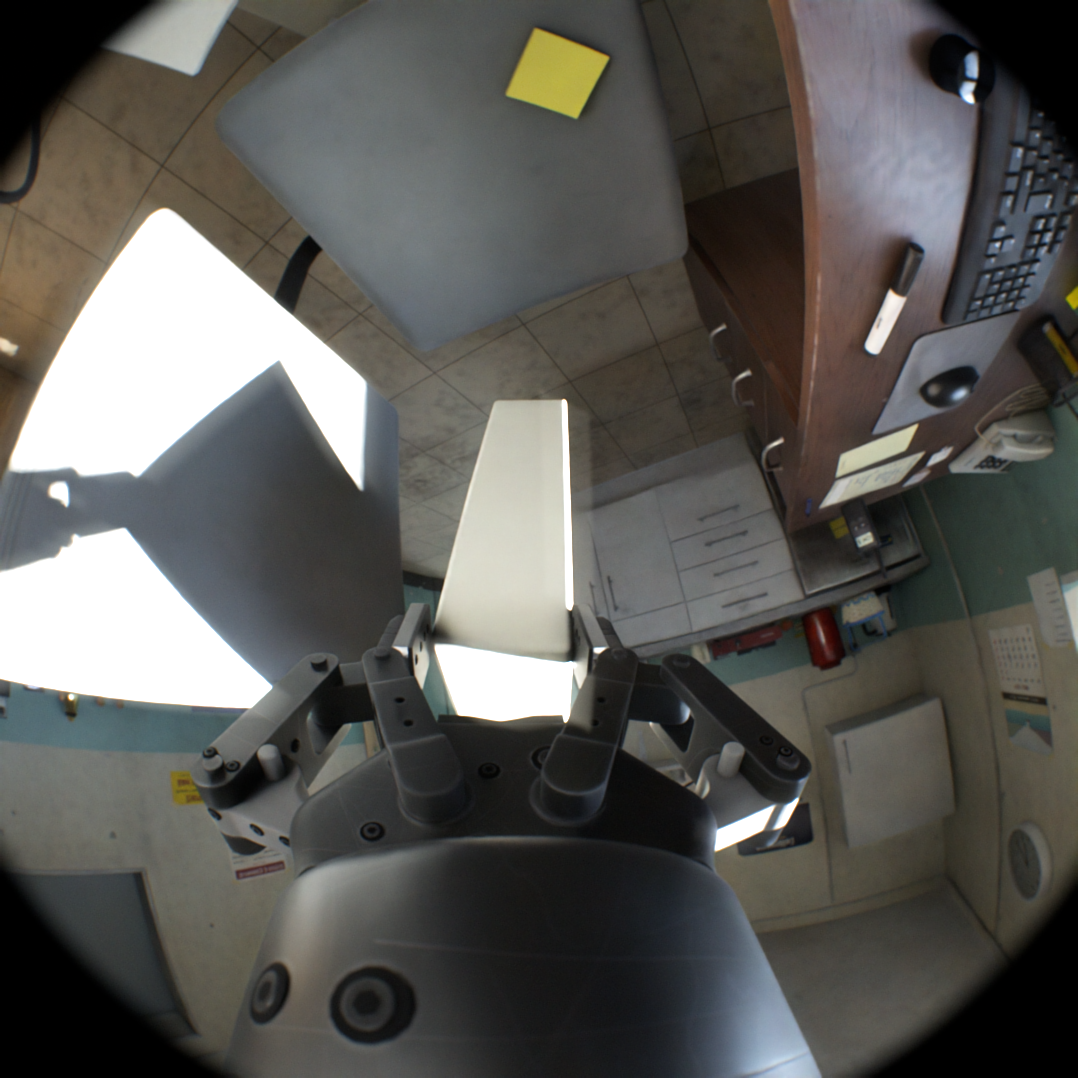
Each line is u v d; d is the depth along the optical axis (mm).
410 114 299
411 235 434
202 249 262
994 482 818
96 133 336
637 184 412
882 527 1483
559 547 199
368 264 456
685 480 1999
